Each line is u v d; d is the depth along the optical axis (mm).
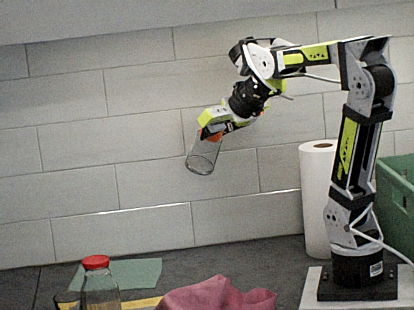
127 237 2031
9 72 1925
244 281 1829
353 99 1569
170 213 2027
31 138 1961
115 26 1578
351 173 1676
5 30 1562
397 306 1598
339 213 1656
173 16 1583
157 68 1951
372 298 1634
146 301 1778
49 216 2004
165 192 2015
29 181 1982
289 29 1957
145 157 1993
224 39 1949
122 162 1992
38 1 1556
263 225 2052
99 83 1947
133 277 1907
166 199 2019
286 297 1731
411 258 1799
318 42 1971
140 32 1931
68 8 1563
